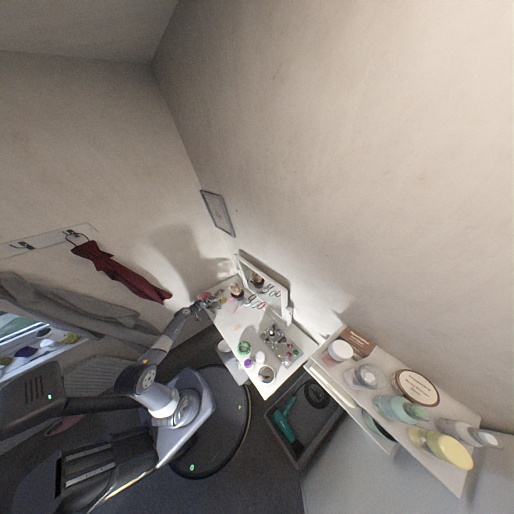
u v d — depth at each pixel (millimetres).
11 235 601
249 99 352
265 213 571
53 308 715
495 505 278
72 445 1136
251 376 847
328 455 846
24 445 1162
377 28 180
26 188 560
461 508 307
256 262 954
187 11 340
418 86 182
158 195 804
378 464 543
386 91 202
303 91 268
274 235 614
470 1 138
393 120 211
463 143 182
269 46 267
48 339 880
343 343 406
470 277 247
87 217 696
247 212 668
